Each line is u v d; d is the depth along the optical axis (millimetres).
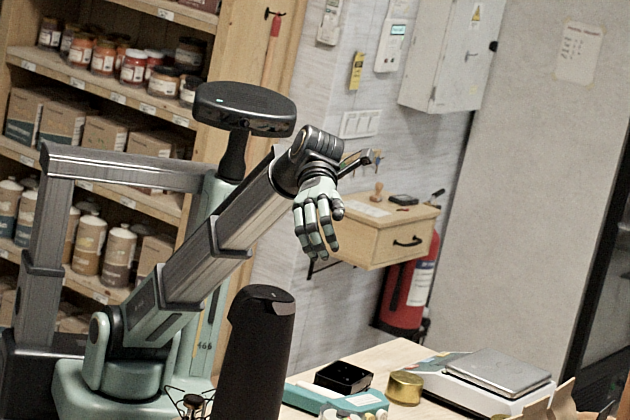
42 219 3061
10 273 4945
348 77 4412
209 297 3104
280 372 2349
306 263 4559
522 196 5118
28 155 4562
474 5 4674
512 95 5099
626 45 4848
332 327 4846
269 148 4447
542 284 5110
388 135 4747
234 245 2578
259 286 2361
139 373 2968
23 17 4606
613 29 4867
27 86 4722
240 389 2336
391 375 2912
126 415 2954
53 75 4470
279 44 4334
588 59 4925
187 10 4152
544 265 5098
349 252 4444
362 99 4527
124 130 4411
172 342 2995
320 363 4856
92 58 4505
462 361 2972
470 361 2983
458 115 5141
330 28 4305
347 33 4325
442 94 4685
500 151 5148
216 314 3123
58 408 3030
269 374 2334
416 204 4699
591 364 5246
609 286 5630
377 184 4610
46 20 4599
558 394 2634
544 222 5081
